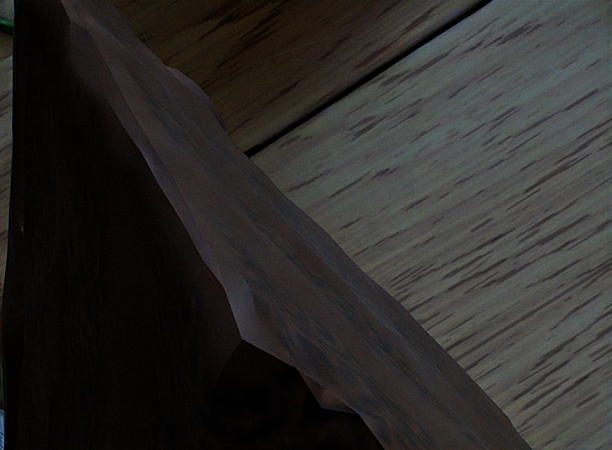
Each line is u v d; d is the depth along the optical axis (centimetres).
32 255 12.1
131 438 8.7
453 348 43.5
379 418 7.4
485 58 44.0
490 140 43.8
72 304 10.1
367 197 44.3
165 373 8.1
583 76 43.5
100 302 9.3
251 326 6.9
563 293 43.0
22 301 12.6
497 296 43.4
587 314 42.9
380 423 7.3
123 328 8.8
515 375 43.1
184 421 7.5
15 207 12.5
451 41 44.3
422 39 44.6
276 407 7.0
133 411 8.7
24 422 12.6
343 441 7.1
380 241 44.1
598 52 43.5
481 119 43.9
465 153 43.9
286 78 45.0
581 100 43.4
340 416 7.1
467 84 44.1
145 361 8.5
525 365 43.0
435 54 44.3
